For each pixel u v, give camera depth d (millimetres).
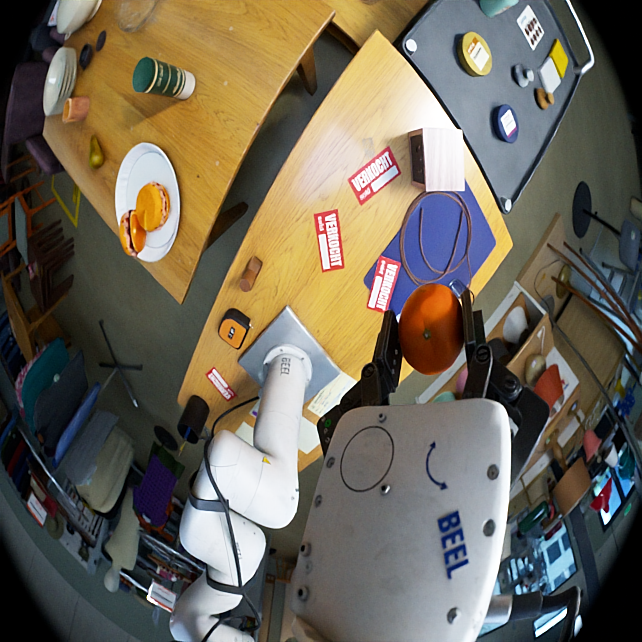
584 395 850
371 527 79
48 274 1177
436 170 323
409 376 1741
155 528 1385
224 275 1514
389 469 93
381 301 513
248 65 441
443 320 139
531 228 1169
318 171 421
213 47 414
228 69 444
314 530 94
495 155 433
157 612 1715
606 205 835
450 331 137
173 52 407
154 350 1851
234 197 1307
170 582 2447
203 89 463
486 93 373
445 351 140
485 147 432
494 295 1412
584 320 1019
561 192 993
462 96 393
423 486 78
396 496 82
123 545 1293
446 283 484
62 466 1995
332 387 625
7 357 1400
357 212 446
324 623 59
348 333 556
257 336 578
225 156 538
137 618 1583
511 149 415
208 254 1460
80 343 1999
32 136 486
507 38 281
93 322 1820
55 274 1619
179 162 542
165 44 392
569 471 642
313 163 415
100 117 455
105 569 1709
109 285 1615
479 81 364
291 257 493
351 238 468
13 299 954
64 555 1193
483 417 81
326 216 453
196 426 626
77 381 1236
